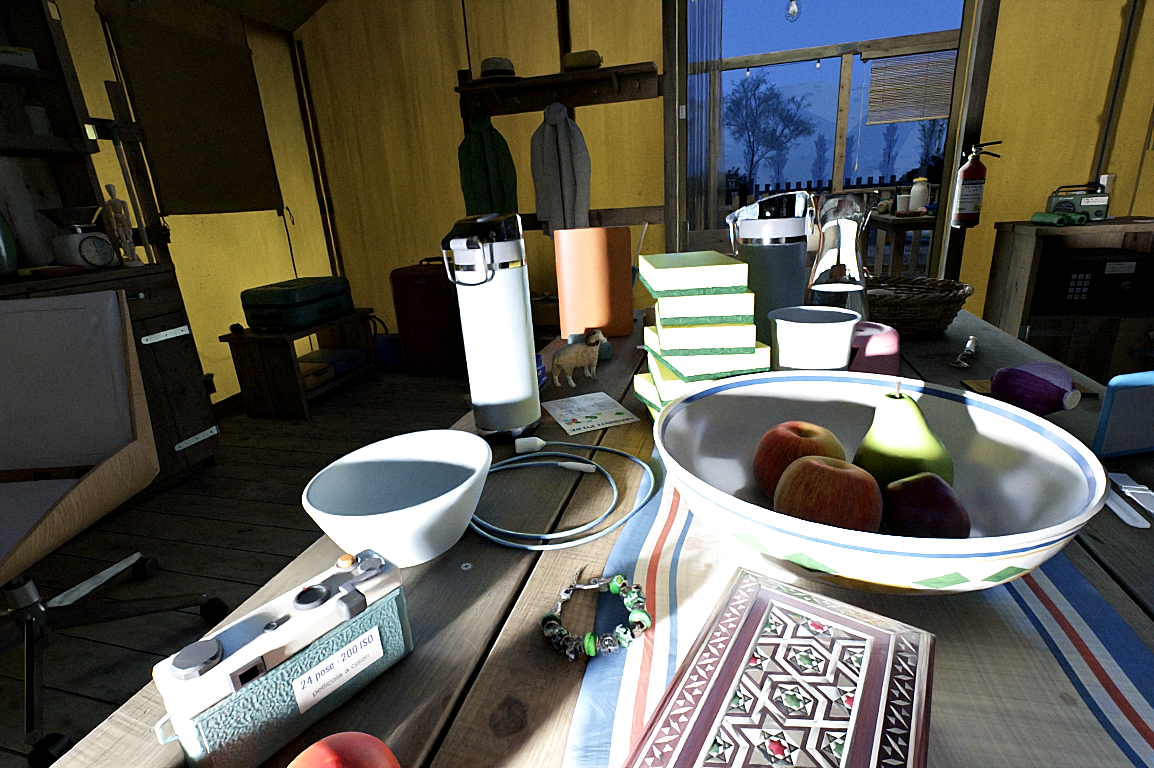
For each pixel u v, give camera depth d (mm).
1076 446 375
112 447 1395
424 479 520
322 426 2834
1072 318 2396
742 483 489
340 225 3768
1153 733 273
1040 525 365
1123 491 477
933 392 494
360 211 3701
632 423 684
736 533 352
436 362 3475
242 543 1857
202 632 1467
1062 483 372
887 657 258
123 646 1439
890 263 3917
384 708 317
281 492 2179
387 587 330
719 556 426
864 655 260
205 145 2848
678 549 437
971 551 285
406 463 521
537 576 419
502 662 343
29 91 1921
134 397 1347
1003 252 2641
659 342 576
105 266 2109
